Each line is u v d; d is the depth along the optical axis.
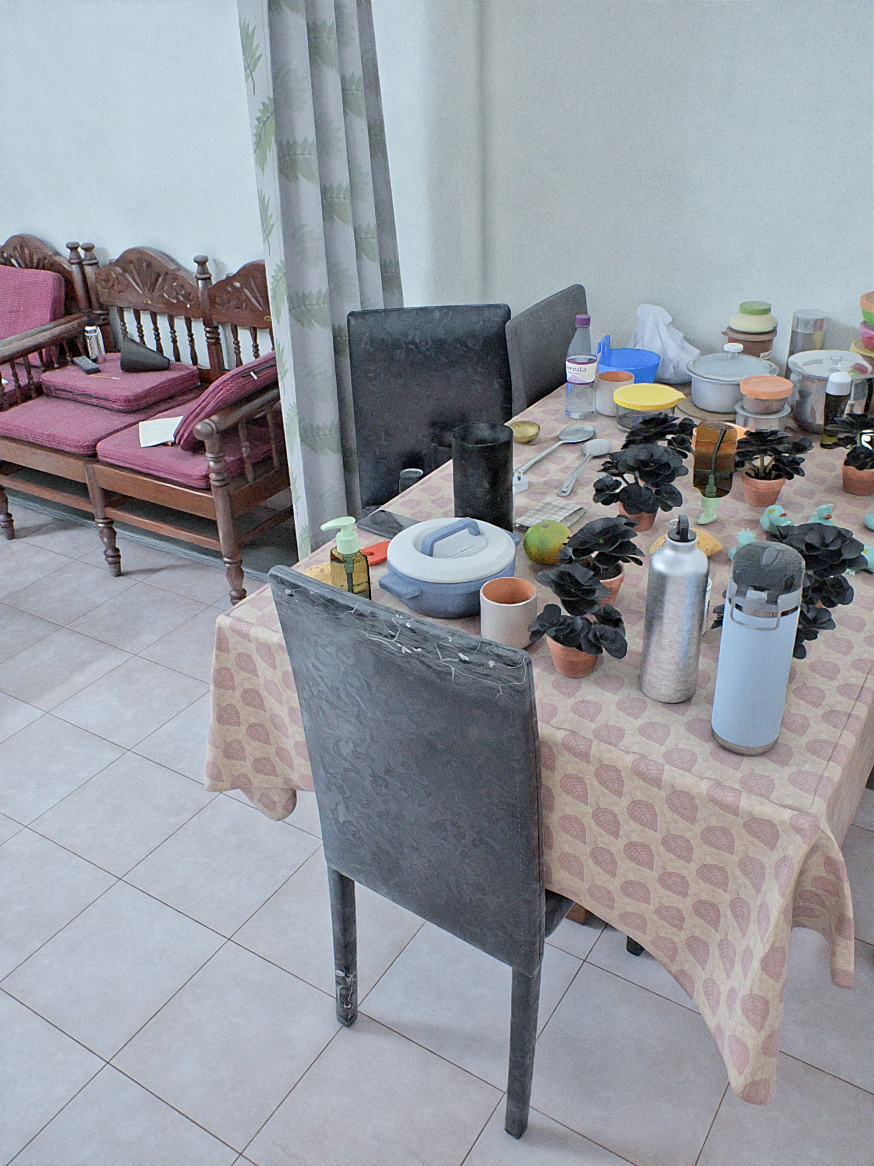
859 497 1.795
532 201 2.554
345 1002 1.726
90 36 3.098
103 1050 1.741
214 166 3.062
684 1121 1.588
